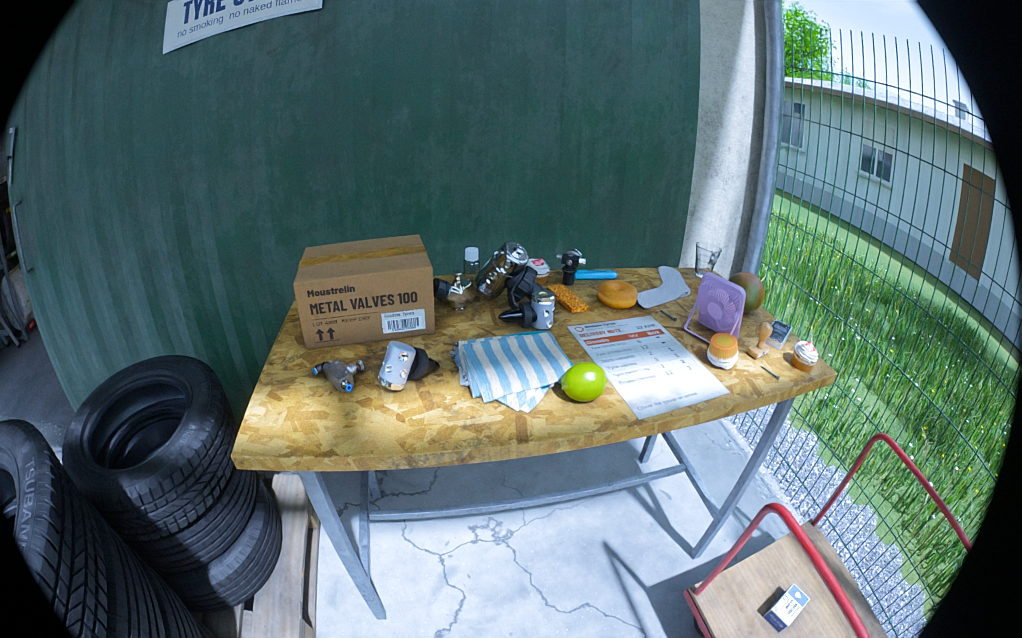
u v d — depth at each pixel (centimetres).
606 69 100.8
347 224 109.4
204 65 76.5
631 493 139.4
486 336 83.7
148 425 91.5
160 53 68.9
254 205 101.7
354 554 77.6
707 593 82.4
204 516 70.3
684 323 90.2
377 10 82.9
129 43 62.4
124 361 111.5
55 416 129.9
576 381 63.9
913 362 191.7
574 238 123.7
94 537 32.2
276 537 94.8
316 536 115.6
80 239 86.7
